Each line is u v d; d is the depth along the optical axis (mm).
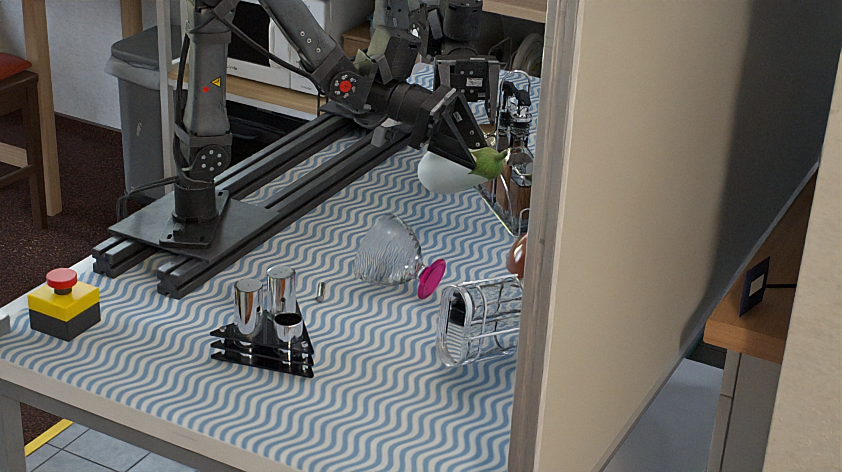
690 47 1578
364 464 1647
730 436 1882
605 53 1317
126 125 3930
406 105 2092
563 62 1264
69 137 4430
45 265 3663
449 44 2302
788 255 1919
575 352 1475
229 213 2130
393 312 1973
